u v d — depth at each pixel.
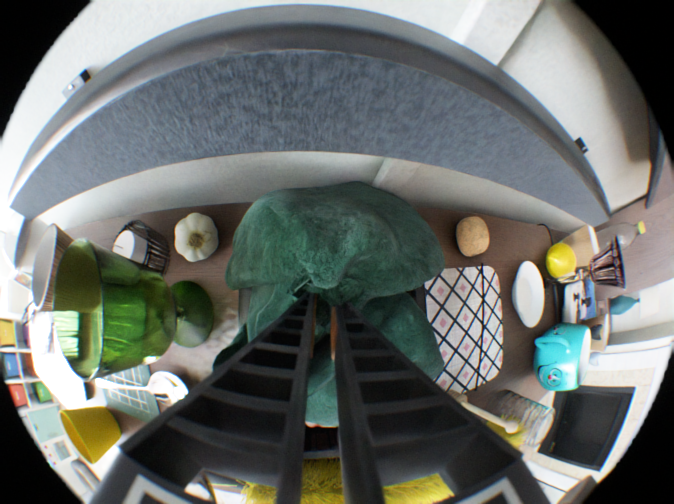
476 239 0.199
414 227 0.156
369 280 0.111
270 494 0.095
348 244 0.101
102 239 0.171
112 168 0.059
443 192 0.301
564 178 0.076
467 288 0.223
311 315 0.083
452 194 0.305
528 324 0.204
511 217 0.384
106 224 0.178
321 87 0.052
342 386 0.050
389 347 0.062
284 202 0.105
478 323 0.213
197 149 0.071
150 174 0.190
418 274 0.121
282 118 0.065
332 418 0.106
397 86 0.051
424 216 0.243
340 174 0.259
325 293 0.100
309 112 0.063
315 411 0.108
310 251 0.098
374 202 0.175
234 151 0.078
